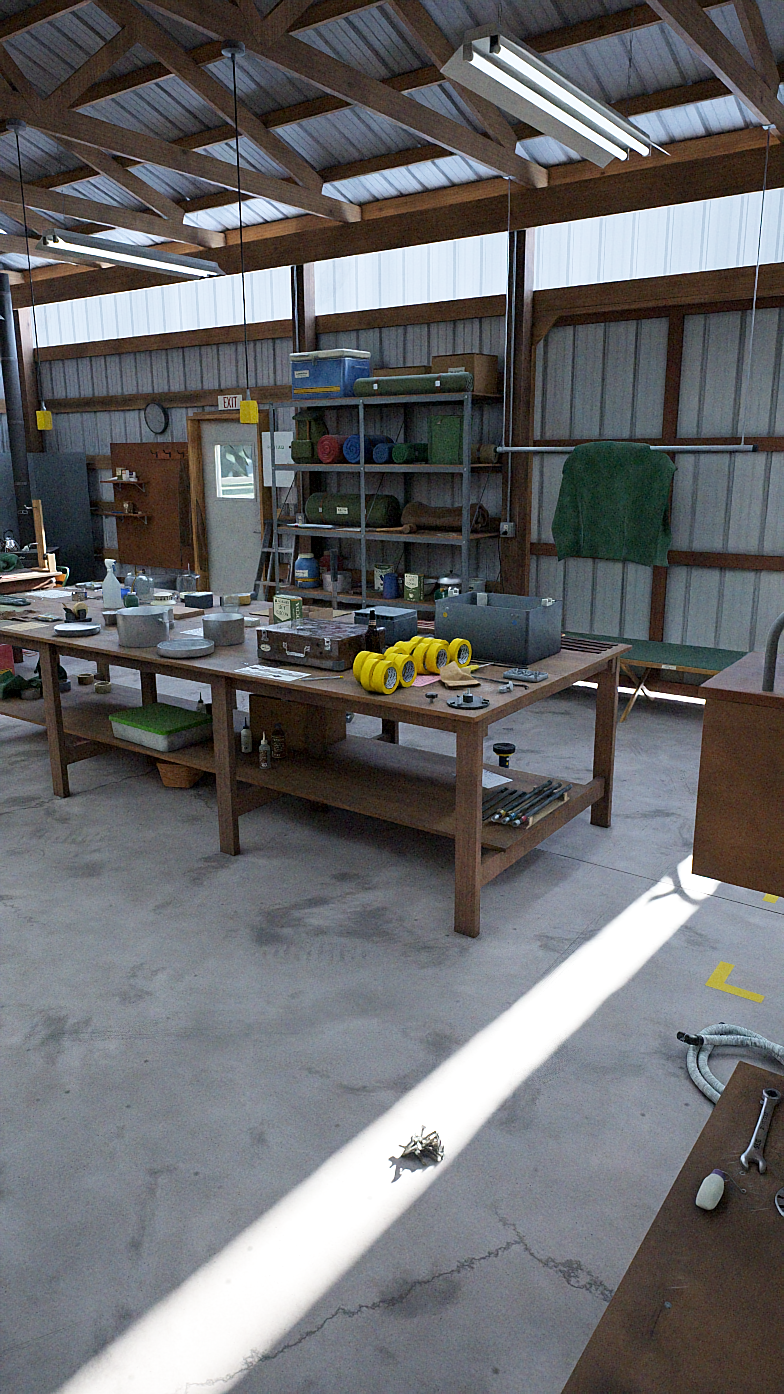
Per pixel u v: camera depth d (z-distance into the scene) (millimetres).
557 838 4192
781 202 5477
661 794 4716
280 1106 2491
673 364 6057
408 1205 2162
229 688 3859
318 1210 2149
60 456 9640
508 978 3086
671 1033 2791
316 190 6665
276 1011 2913
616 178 5780
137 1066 2657
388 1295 1932
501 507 6965
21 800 4692
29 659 7883
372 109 4663
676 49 4979
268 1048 2733
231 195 7238
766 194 5504
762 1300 1027
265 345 7973
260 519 8209
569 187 5962
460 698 3250
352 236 6988
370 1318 1881
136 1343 1832
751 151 5313
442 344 6972
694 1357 963
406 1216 2131
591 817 4336
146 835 4255
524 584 6934
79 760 4791
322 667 3722
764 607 6074
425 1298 1925
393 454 6728
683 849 4069
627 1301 1027
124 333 8965
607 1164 2282
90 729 4970
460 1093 2537
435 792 4024
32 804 4638
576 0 4745
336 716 4678
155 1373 1772
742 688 1512
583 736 5675
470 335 6822
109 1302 1921
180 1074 2622
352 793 4019
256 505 8383
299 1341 1834
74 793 4784
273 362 7965
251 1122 2432
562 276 6328
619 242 6059
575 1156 2308
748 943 3294
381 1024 2844
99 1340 1839
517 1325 1864
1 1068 2652
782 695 1467
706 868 1588
